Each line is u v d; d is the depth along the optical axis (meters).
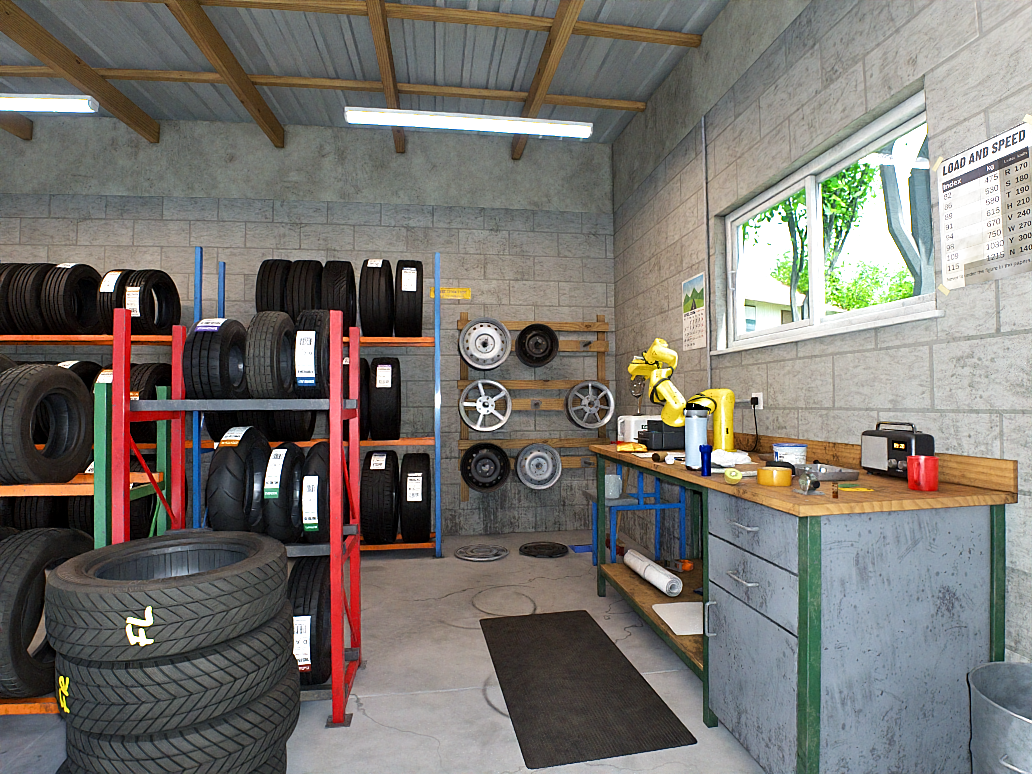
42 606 2.166
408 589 3.265
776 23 2.457
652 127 3.952
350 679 2.072
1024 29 1.371
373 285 3.831
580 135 3.289
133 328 3.714
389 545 3.948
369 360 4.526
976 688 1.236
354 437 2.309
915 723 1.385
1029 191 1.376
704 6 2.931
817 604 1.335
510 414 4.690
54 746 1.693
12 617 1.689
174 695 1.219
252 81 3.657
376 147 4.576
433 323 4.614
